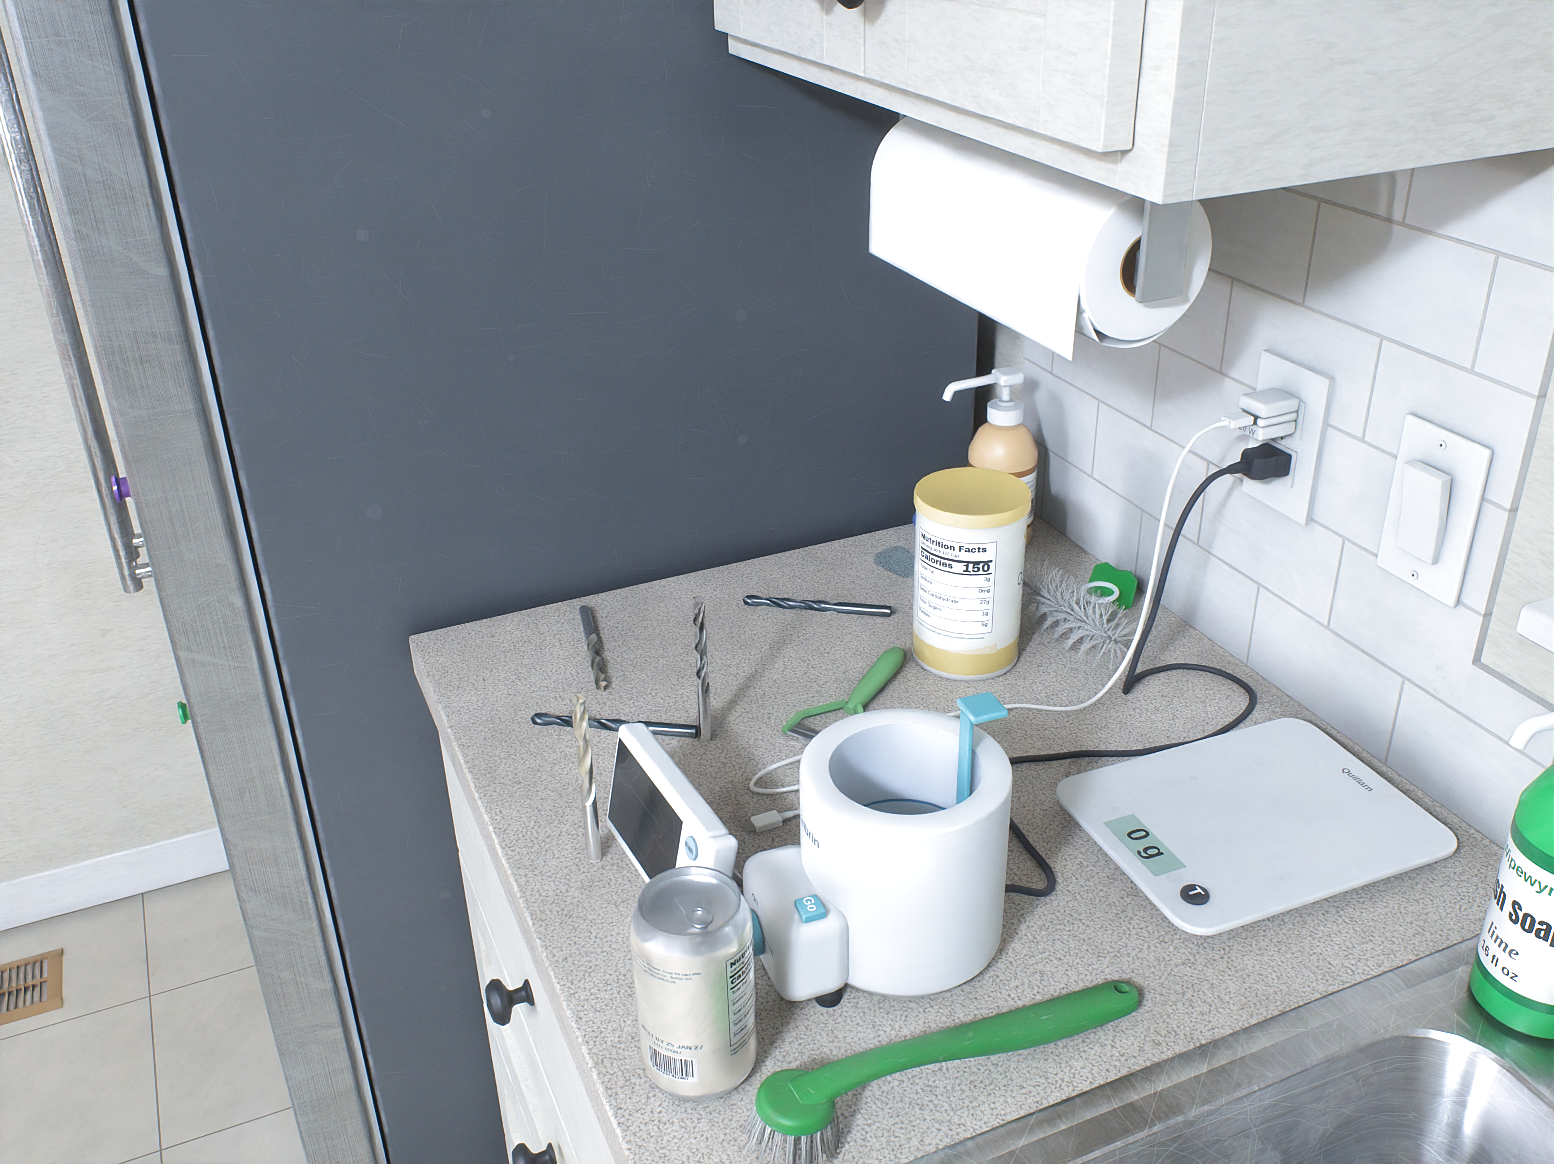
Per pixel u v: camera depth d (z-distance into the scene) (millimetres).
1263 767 1017
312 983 1375
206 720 1213
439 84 1070
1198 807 978
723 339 1257
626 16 1104
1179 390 1173
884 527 1418
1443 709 982
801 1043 824
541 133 1116
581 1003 855
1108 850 943
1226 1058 803
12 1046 2049
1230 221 1075
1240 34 664
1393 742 1033
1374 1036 817
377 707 1275
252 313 1086
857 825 787
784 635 1228
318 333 1112
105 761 2219
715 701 1140
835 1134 752
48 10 950
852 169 1237
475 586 1262
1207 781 1004
